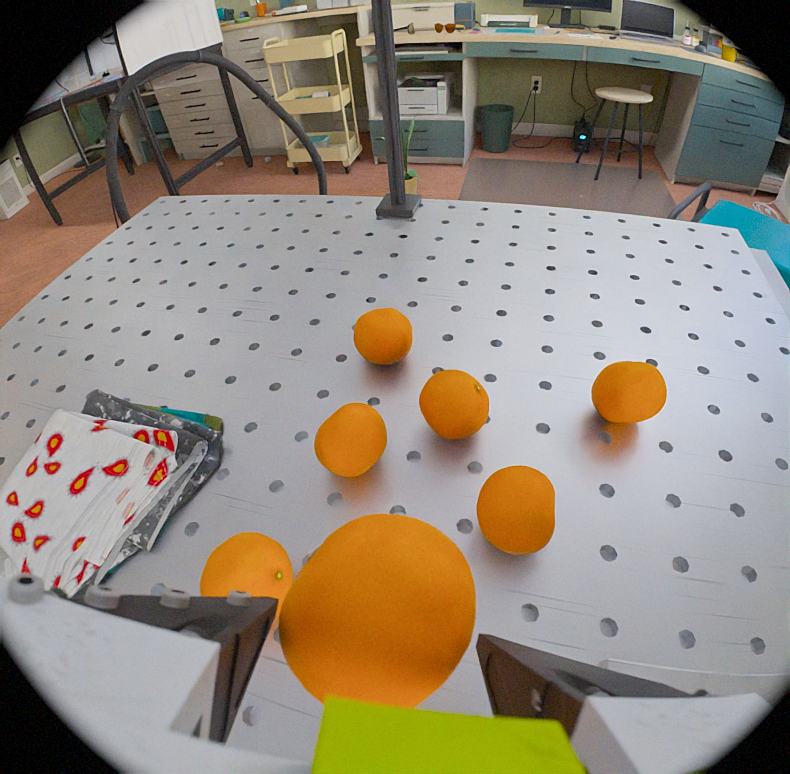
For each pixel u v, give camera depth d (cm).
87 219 254.6
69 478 32.1
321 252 57.7
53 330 50.8
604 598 26.5
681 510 30.0
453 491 32.4
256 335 46.5
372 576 10.2
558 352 41.8
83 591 28.3
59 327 51.1
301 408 39.0
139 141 309.6
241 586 23.0
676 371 39.2
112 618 6.0
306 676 9.9
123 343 47.5
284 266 55.9
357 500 32.4
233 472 34.8
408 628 9.7
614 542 28.9
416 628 9.8
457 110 244.0
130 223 70.9
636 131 272.6
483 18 220.7
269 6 259.9
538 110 280.3
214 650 6.1
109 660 5.1
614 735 5.8
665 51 178.8
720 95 185.5
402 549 10.8
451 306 47.8
